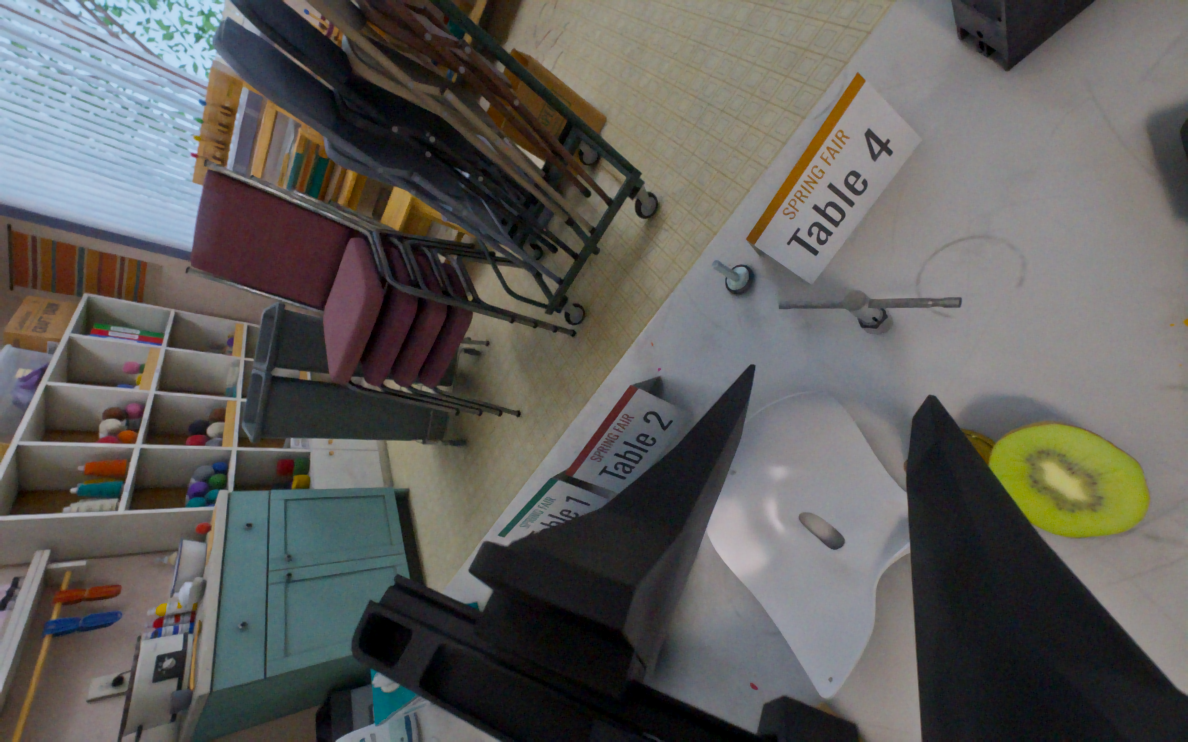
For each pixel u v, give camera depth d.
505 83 1.107
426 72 1.178
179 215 2.870
